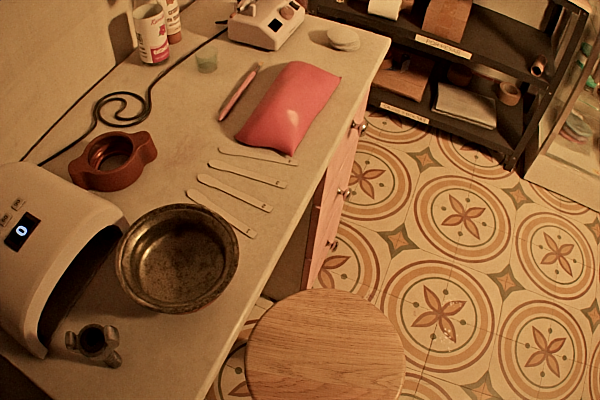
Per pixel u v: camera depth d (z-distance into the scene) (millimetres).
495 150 1713
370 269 1362
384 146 1686
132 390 407
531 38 1471
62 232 408
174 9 714
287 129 604
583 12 1033
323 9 1478
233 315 466
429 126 1771
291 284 1161
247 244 520
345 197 982
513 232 1471
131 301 467
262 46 748
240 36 750
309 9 1498
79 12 591
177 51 748
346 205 1507
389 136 1720
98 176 531
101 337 366
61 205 433
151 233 470
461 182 1597
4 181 446
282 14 750
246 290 485
